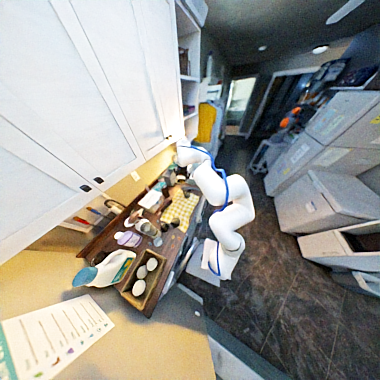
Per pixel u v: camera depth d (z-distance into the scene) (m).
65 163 0.319
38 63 0.237
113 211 0.790
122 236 0.532
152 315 0.500
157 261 0.607
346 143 1.094
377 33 1.558
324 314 0.992
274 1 1.010
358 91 1.033
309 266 1.260
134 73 0.436
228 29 1.401
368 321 0.947
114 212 0.805
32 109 0.246
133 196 0.997
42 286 0.353
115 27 0.339
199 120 1.356
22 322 0.246
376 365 0.800
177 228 0.758
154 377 0.281
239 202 0.309
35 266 0.413
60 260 0.524
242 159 3.294
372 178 1.144
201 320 0.702
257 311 1.032
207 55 1.580
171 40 0.563
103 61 0.332
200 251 1.449
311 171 1.355
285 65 3.104
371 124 0.940
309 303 1.048
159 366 0.312
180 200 0.956
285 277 1.202
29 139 0.251
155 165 1.176
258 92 3.743
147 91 0.518
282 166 1.846
